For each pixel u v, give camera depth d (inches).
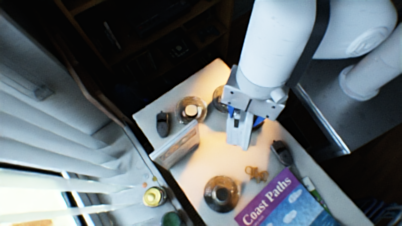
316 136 64.55
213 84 30.09
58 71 27.08
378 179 60.10
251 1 82.98
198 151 26.93
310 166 26.09
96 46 37.40
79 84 27.74
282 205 24.40
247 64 10.95
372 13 8.34
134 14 42.39
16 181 16.55
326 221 23.79
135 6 43.09
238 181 25.63
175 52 54.62
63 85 29.19
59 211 17.13
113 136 42.24
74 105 33.38
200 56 69.79
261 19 8.61
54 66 26.21
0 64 22.22
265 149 26.88
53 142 25.62
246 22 79.57
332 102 27.24
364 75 24.68
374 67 23.18
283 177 24.91
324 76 28.52
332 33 8.63
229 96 14.30
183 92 29.74
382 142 63.61
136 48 41.84
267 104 13.46
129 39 42.59
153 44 51.08
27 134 22.17
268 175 25.53
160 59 54.32
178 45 55.34
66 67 28.38
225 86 13.55
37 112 24.14
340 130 25.98
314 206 24.30
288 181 24.84
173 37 54.65
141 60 47.12
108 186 29.72
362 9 8.31
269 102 13.21
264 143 27.14
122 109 42.47
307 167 26.05
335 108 26.96
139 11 42.63
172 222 35.00
